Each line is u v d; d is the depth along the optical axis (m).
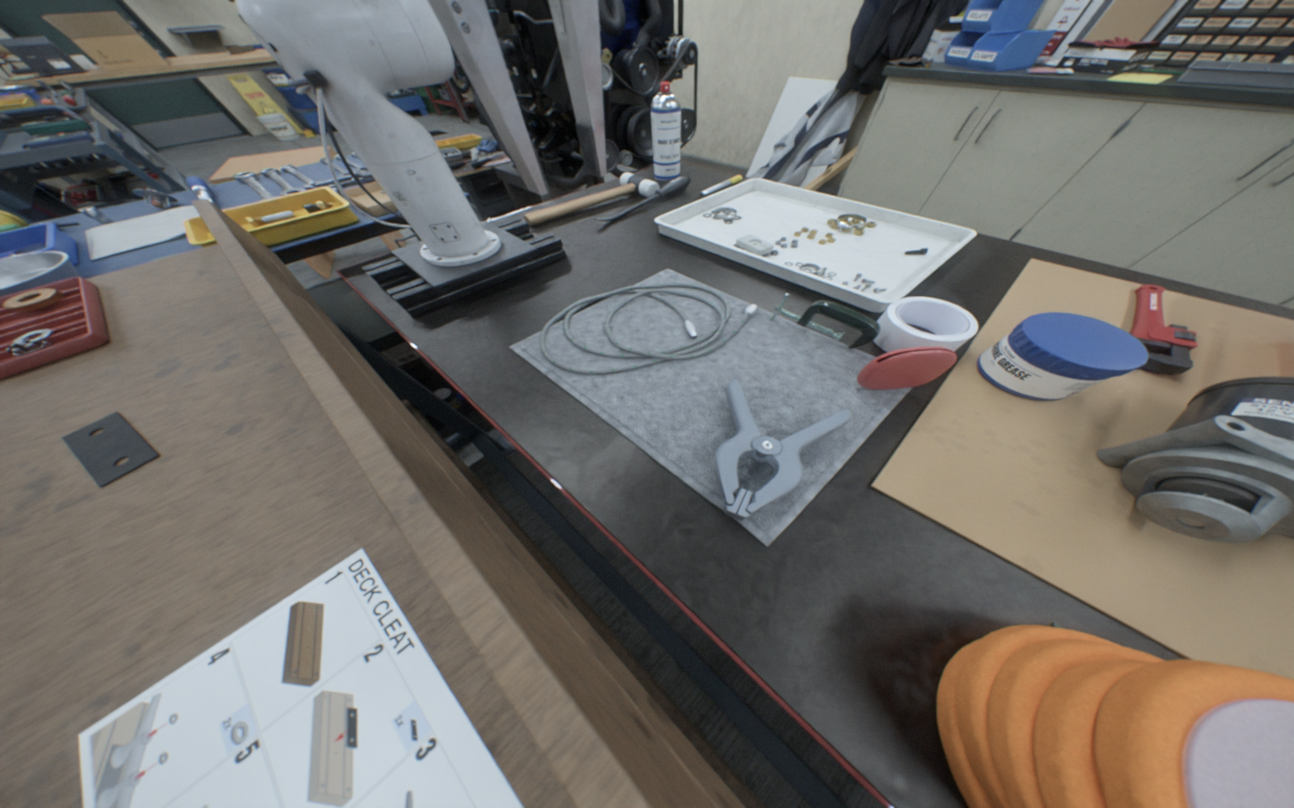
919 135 1.732
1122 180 1.425
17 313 0.386
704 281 0.562
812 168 2.440
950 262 0.573
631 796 0.110
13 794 0.153
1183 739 0.137
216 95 3.949
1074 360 0.326
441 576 0.154
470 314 0.526
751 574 0.283
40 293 0.397
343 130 0.387
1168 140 1.293
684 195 0.791
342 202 0.627
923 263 0.567
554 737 0.120
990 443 0.349
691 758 0.165
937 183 1.818
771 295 0.531
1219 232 1.361
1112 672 0.170
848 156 2.266
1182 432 0.280
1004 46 1.487
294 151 1.767
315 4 0.309
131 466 0.260
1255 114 1.155
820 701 0.232
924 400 0.391
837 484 0.331
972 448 0.346
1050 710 0.167
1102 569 0.274
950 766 0.206
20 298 0.391
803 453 0.349
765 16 2.209
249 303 0.400
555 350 0.461
